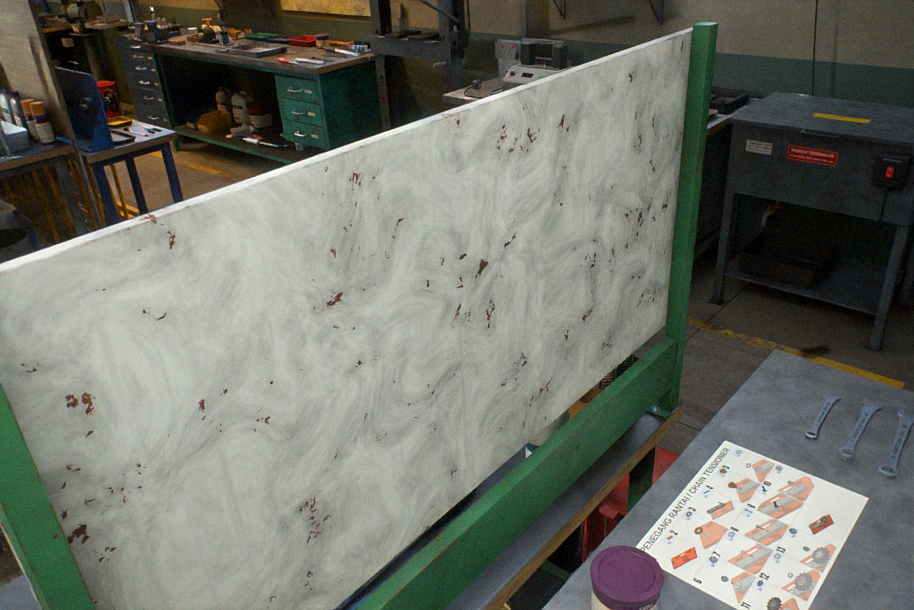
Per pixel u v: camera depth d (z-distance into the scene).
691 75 1.235
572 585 1.183
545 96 0.956
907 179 2.885
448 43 4.384
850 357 3.200
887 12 3.225
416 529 1.012
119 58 7.932
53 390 0.578
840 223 3.706
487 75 4.790
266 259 0.696
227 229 0.655
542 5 4.325
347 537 0.904
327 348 0.789
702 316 3.565
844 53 3.397
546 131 0.979
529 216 1.005
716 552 1.224
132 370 0.624
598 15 4.119
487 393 1.051
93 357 0.595
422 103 5.267
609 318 1.276
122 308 0.602
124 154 3.894
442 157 0.841
